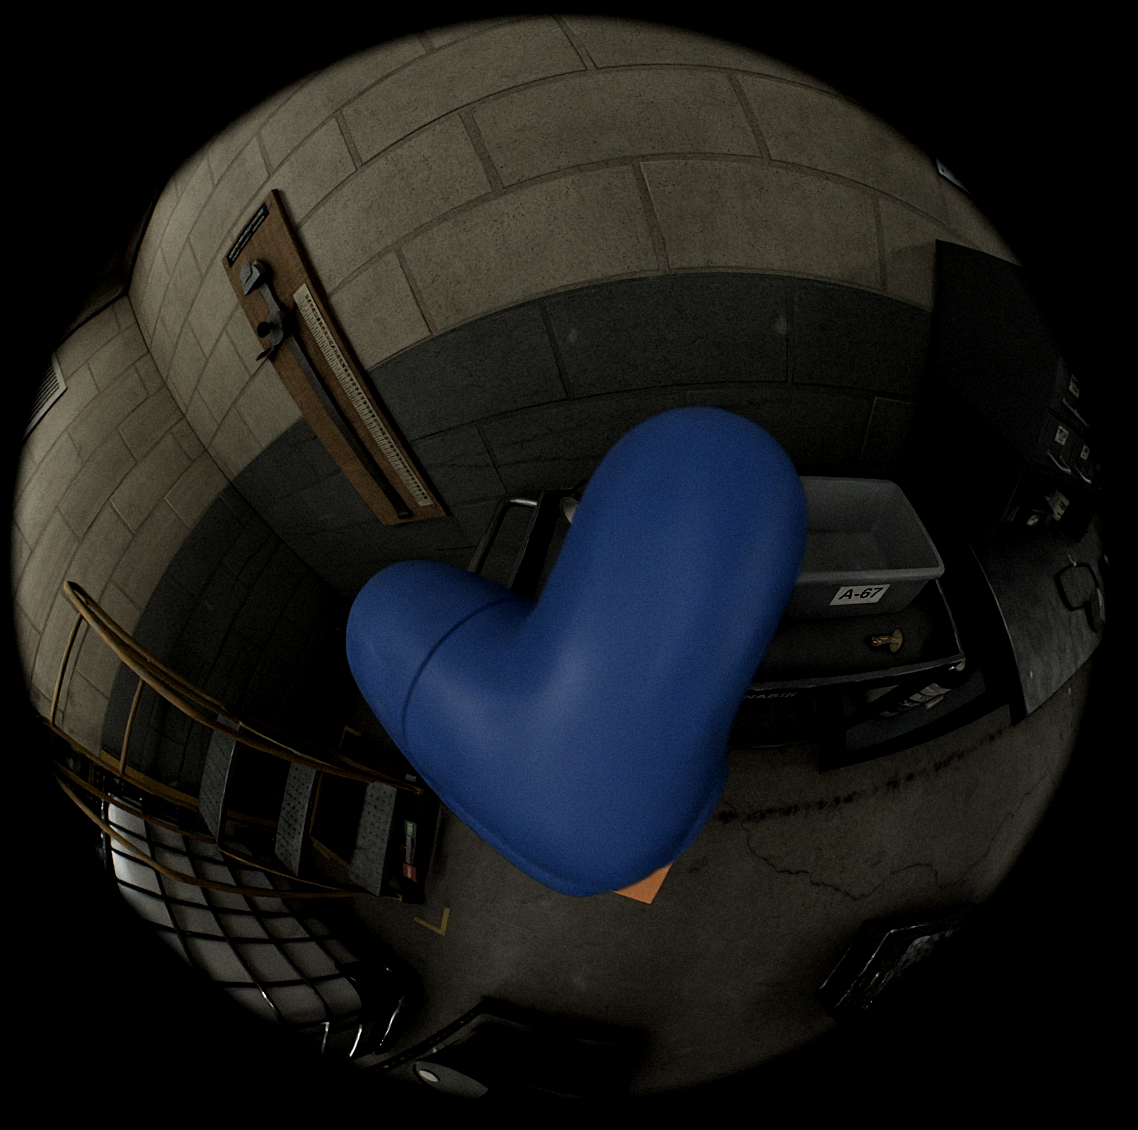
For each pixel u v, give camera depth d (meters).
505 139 0.160
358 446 0.645
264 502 0.946
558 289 0.379
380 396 0.566
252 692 0.906
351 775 0.737
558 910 0.646
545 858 0.053
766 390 0.435
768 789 0.748
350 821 0.975
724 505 0.063
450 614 0.096
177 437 0.562
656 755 0.053
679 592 0.060
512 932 0.592
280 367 0.471
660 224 0.264
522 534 0.858
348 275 0.341
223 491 0.837
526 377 0.513
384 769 1.151
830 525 0.429
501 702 0.069
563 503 0.568
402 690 0.084
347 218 0.241
